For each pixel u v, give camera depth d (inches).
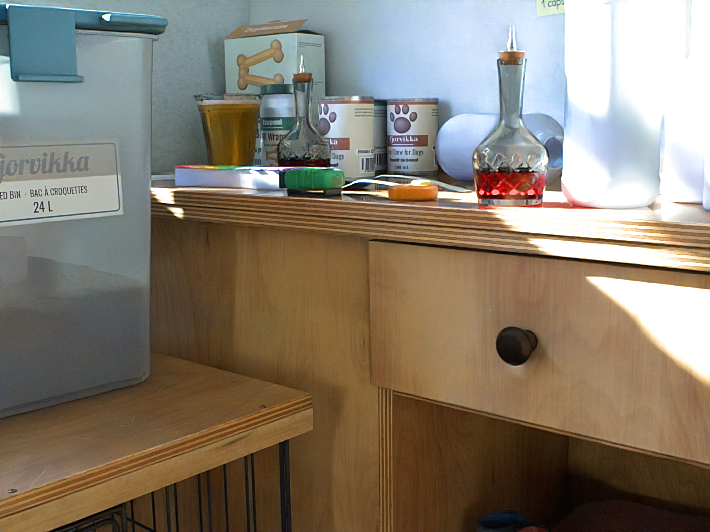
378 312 34.67
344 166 44.92
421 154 49.52
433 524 39.03
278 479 41.05
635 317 27.62
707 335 26.17
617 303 27.96
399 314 33.98
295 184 36.59
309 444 39.33
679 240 25.72
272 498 41.53
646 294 27.28
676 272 26.56
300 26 54.03
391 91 54.56
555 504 48.17
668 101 31.78
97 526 28.66
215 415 32.27
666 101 32.10
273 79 55.31
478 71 50.26
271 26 55.93
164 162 57.78
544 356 29.99
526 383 30.61
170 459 29.68
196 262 42.92
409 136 49.32
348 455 37.81
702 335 26.27
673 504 44.95
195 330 43.69
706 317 26.12
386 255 34.01
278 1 59.90
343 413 37.67
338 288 36.89
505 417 32.32
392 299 34.11
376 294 34.61
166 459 29.60
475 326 31.71
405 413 36.56
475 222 30.37
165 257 44.52
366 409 36.75
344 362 37.23
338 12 56.52
